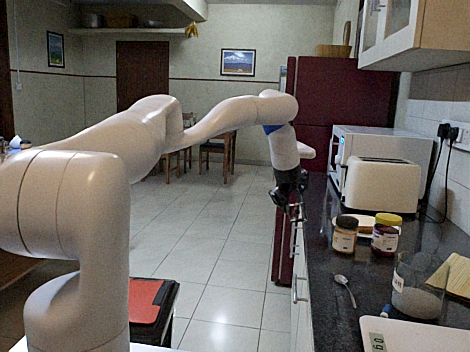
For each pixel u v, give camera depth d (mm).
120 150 428
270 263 2829
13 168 274
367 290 798
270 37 6144
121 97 6827
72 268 2598
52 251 279
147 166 472
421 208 1432
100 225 272
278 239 2394
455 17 976
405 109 1940
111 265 293
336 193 1602
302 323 1176
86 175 271
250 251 3030
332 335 640
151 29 6002
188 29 5797
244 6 6104
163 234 3303
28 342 303
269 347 1875
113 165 290
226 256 2918
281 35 6107
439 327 641
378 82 2081
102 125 429
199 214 3884
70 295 292
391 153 1495
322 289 796
